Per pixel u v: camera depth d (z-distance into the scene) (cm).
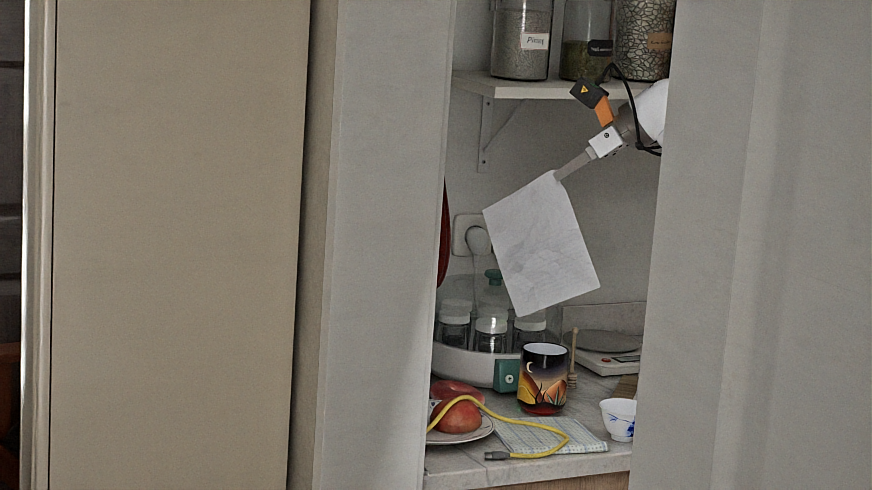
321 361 205.7
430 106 202.5
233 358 208.6
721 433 117.3
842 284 104.4
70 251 195.1
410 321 208.3
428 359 211.8
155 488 207.6
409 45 199.2
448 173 280.0
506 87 253.5
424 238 206.4
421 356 210.3
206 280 204.3
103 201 195.7
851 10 102.7
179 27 195.2
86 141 193.0
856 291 103.2
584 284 251.2
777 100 111.0
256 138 203.1
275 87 202.8
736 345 115.6
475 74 270.7
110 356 200.6
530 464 228.8
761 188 112.8
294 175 206.7
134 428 204.3
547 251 250.1
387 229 203.6
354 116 197.9
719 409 117.1
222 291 205.7
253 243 206.2
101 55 191.5
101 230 196.4
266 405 212.4
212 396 208.4
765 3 110.7
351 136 198.3
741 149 113.6
